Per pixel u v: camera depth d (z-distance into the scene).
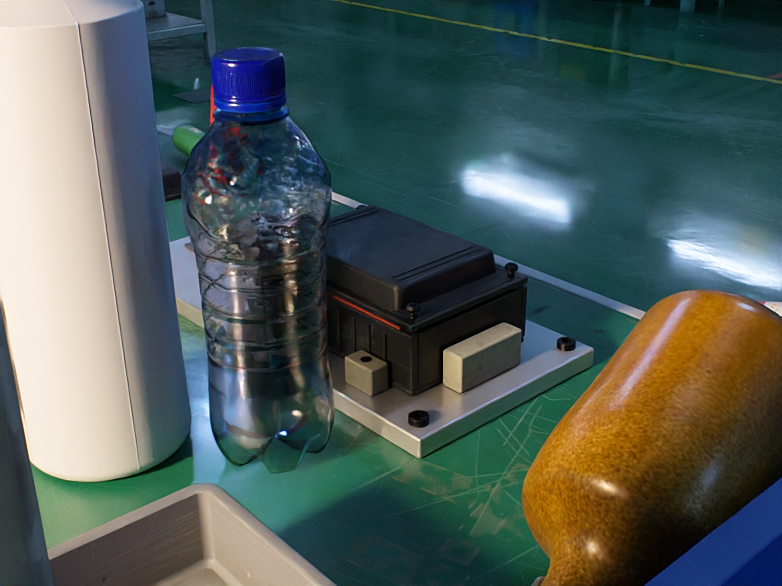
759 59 4.817
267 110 0.434
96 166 0.431
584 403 0.400
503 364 0.561
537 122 3.912
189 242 0.730
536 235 2.889
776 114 3.971
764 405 0.387
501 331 0.560
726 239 2.845
